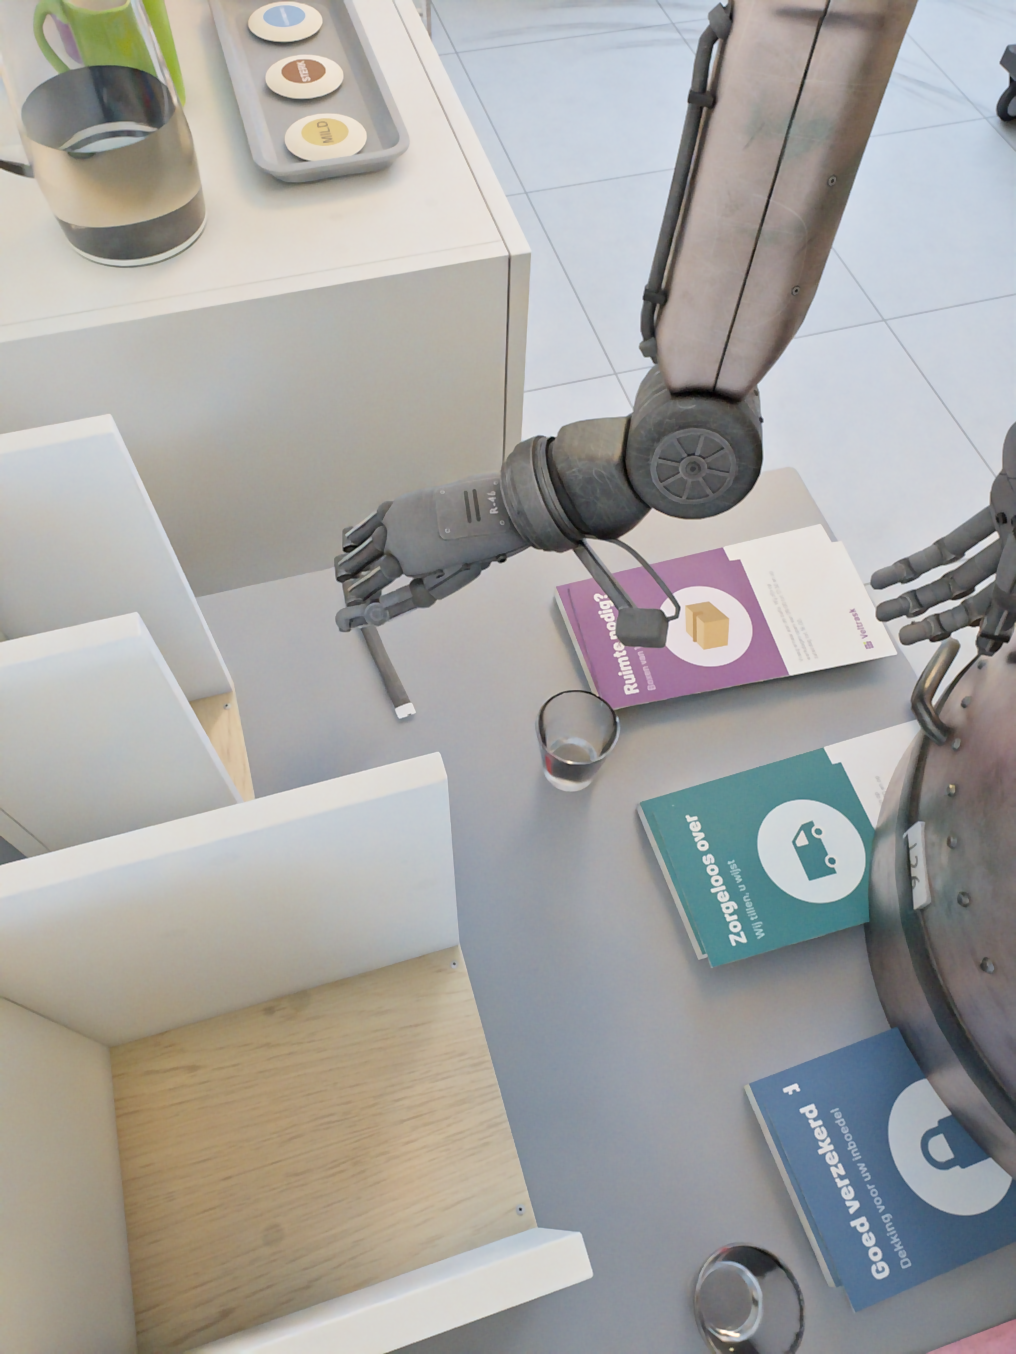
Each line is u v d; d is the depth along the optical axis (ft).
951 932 1.530
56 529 1.540
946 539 1.655
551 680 2.166
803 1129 1.684
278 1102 1.697
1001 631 1.547
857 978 1.857
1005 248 7.005
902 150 7.572
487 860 1.954
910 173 7.425
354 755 2.061
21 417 2.472
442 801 1.206
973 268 6.884
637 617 1.687
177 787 1.617
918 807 1.706
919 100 7.926
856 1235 1.606
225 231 2.501
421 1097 1.707
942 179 7.398
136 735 1.440
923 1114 1.701
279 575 3.328
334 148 2.625
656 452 1.536
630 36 8.289
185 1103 1.692
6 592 1.629
